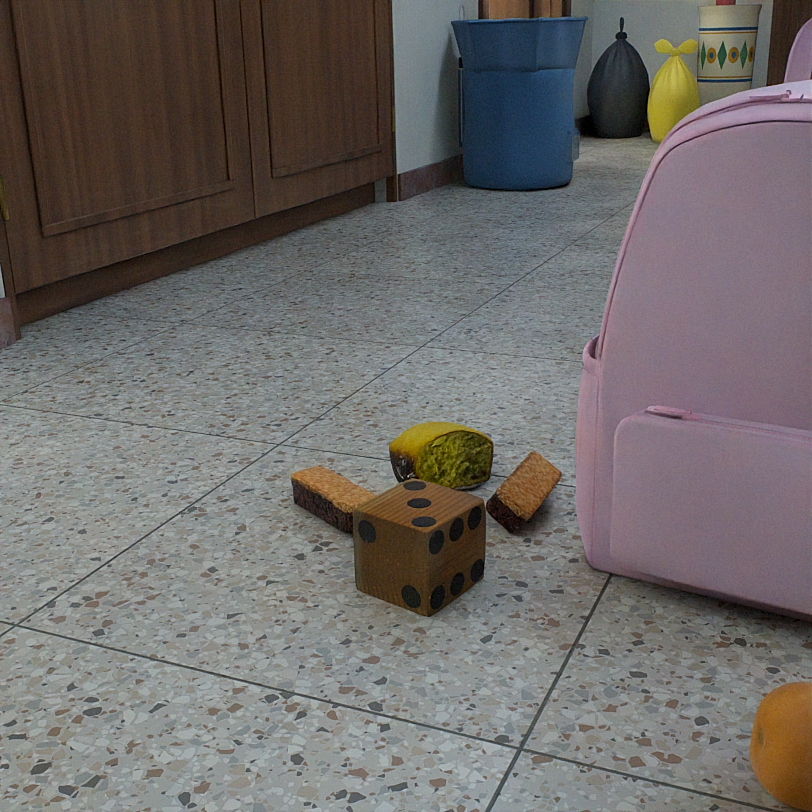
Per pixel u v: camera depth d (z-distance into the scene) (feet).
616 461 2.613
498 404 4.142
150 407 4.215
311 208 8.107
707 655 2.465
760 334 2.420
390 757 2.148
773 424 2.478
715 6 12.791
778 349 2.410
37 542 3.109
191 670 2.461
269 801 2.034
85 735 2.242
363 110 8.335
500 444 3.744
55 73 5.237
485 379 4.440
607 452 2.727
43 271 5.315
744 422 2.493
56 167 5.316
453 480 3.312
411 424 3.957
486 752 2.155
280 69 7.144
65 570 2.941
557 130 9.416
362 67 8.237
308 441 3.820
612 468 2.733
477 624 2.619
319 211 8.229
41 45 5.130
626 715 2.259
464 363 4.660
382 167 8.766
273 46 7.032
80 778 2.112
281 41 7.116
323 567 2.918
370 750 2.171
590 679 2.386
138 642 2.581
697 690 2.337
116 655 2.529
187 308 5.730
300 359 4.781
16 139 5.051
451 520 2.644
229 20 6.539
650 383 2.606
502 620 2.634
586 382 2.756
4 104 4.959
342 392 4.329
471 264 6.607
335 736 2.217
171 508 3.309
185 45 6.165
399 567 2.665
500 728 2.228
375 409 4.124
